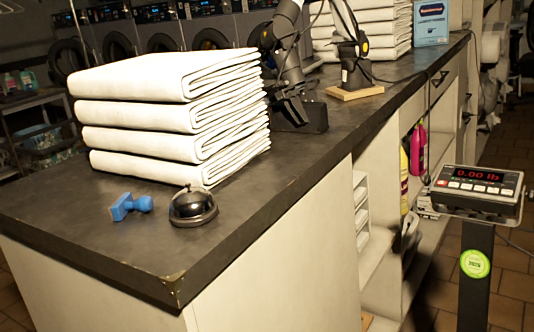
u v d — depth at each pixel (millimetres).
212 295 642
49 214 797
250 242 684
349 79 1270
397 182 1417
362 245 1326
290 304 856
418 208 2295
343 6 1160
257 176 822
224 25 4254
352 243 1110
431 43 1897
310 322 944
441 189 907
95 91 849
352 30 1205
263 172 836
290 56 980
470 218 936
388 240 1429
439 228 2186
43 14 7457
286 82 982
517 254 2094
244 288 712
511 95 4469
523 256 2074
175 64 800
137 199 736
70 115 4236
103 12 5268
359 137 1031
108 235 687
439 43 1892
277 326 821
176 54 981
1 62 6975
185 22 4542
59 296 869
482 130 3408
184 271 562
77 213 783
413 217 1915
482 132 3373
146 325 677
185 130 738
